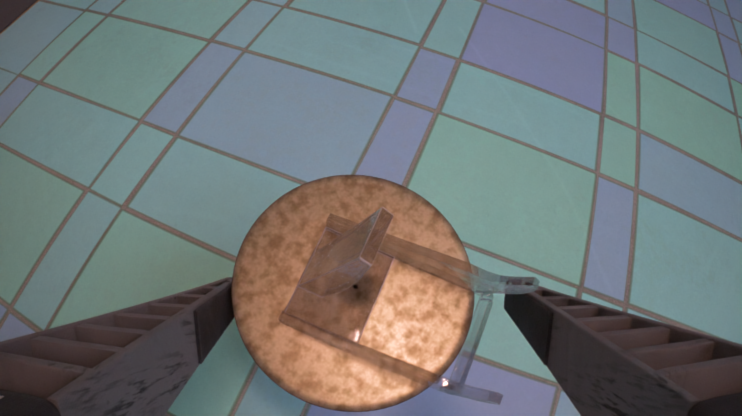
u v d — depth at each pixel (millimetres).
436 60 336
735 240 278
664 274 260
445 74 329
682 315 246
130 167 271
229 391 211
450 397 218
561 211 277
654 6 424
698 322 244
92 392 65
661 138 319
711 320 245
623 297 251
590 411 88
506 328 238
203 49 327
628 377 75
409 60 334
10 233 240
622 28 390
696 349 80
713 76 374
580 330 98
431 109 311
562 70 345
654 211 284
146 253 243
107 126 286
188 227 254
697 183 301
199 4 356
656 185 295
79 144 277
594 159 301
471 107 315
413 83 322
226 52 327
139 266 239
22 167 265
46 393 68
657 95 345
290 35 340
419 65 332
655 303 250
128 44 328
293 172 277
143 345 86
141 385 83
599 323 104
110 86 305
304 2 363
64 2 358
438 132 301
